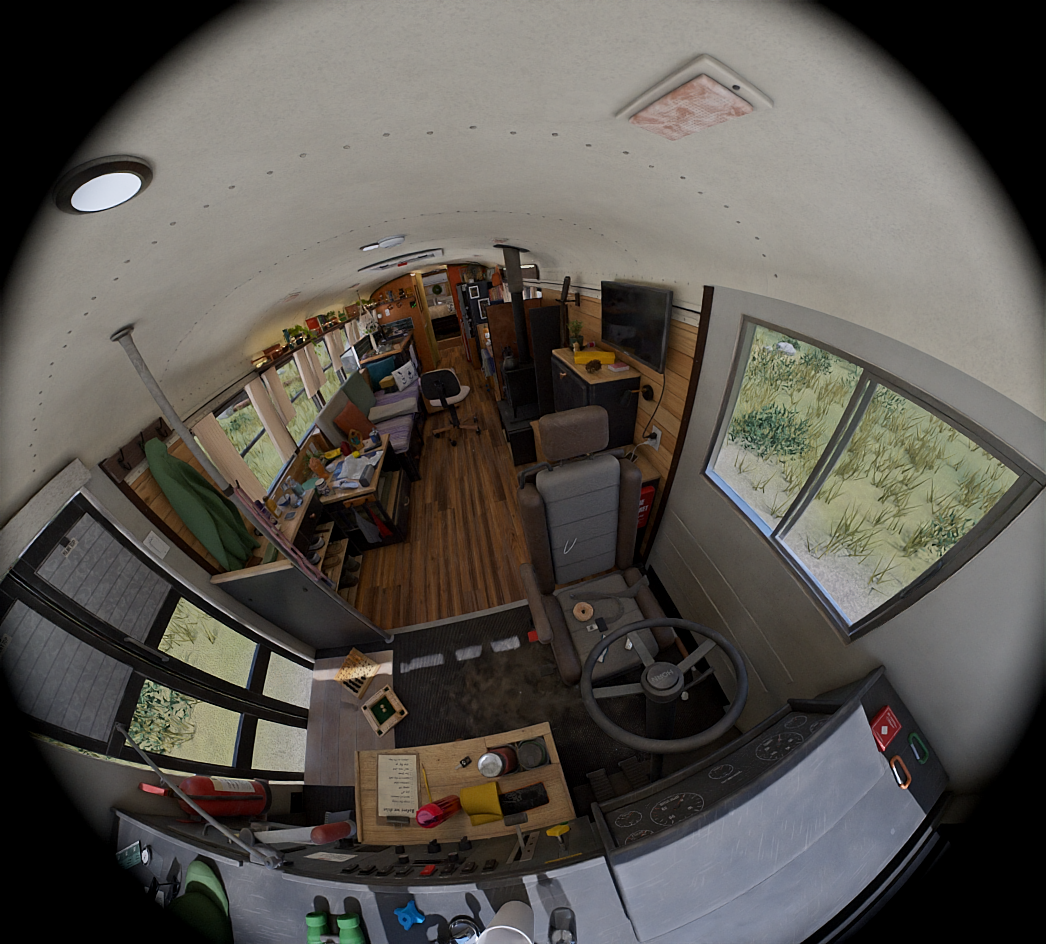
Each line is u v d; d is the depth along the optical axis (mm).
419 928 176
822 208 226
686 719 1067
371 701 1252
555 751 709
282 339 1806
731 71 91
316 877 214
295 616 1215
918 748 199
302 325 2109
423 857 380
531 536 1038
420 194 531
